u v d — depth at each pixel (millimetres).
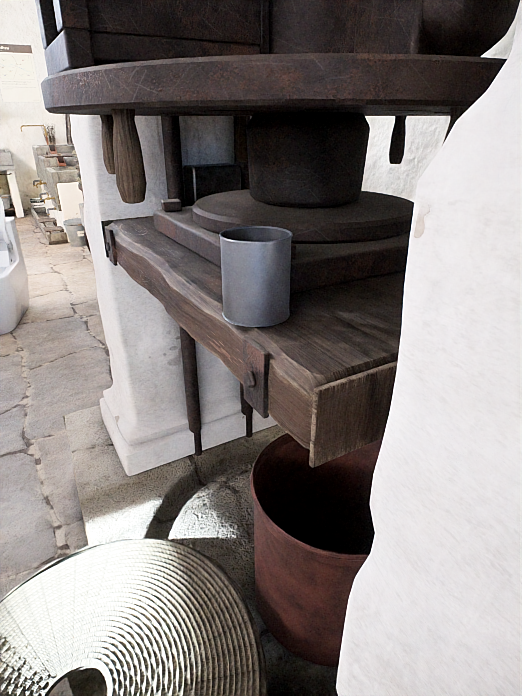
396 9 454
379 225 610
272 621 888
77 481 1253
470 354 234
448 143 218
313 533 1136
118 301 1097
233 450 1418
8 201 6290
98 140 939
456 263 229
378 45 485
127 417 1291
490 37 432
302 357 402
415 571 310
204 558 966
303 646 848
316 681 858
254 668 756
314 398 357
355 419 389
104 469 1295
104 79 410
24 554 1391
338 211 671
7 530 1474
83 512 1204
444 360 251
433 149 1316
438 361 255
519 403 216
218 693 734
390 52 473
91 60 461
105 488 1238
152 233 864
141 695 761
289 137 631
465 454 251
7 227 2899
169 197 1026
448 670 300
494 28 428
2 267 2871
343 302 525
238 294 447
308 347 420
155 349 1199
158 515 1210
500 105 192
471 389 238
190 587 916
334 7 533
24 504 1576
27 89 6261
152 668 795
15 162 6537
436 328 251
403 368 283
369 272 593
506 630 251
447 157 220
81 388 2265
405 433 294
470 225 217
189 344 1191
